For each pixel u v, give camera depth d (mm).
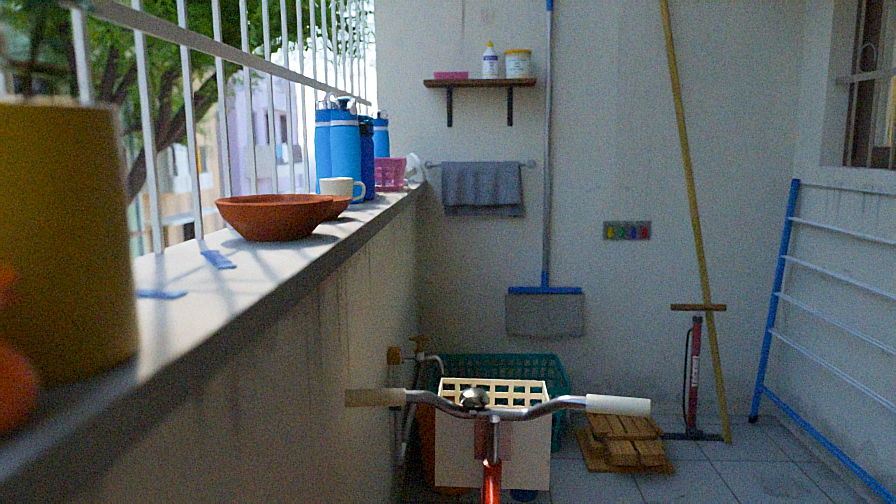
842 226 2131
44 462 304
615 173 2501
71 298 380
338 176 1517
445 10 2425
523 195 2533
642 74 2432
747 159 2468
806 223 2366
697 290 2566
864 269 2010
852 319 2075
